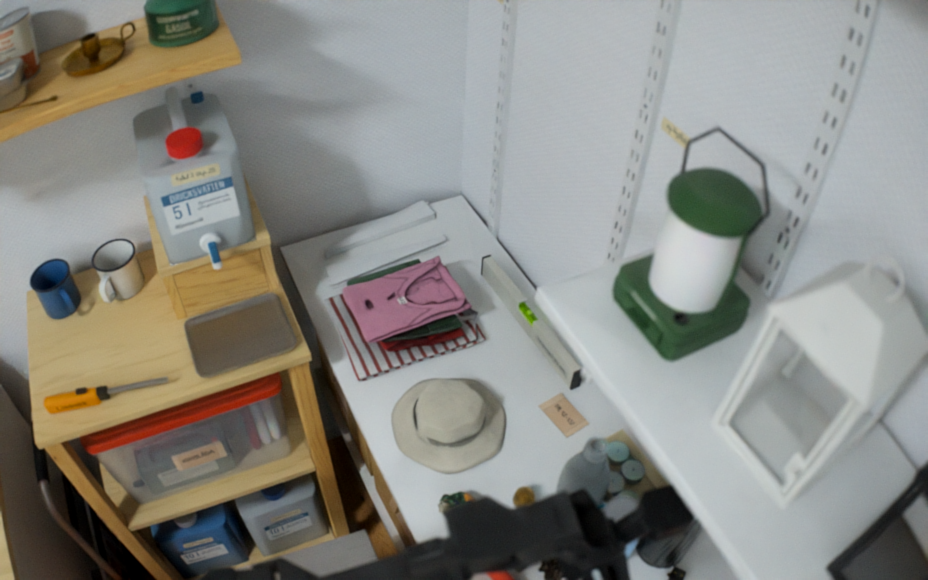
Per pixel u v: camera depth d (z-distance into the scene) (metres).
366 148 1.361
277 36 1.111
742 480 0.589
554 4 0.985
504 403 1.145
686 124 0.816
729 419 0.604
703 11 0.717
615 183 1.001
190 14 0.855
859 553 0.473
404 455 1.071
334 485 1.435
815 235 0.677
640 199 0.956
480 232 1.438
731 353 0.694
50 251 1.163
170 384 1.044
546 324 1.207
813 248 0.685
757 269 0.779
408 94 1.317
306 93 1.215
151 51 0.874
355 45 1.192
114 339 1.102
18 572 0.927
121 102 1.051
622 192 0.969
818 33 0.579
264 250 1.126
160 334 1.115
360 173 1.397
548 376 1.186
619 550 0.645
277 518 1.507
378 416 1.120
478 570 0.599
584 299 0.742
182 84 1.087
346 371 1.181
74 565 1.286
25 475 1.211
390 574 0.602
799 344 0.496
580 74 0.989
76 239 1.178
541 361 1.209
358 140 1.339
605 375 0.672
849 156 0.600
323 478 1.396
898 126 0.528
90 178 1.113
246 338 1.112
